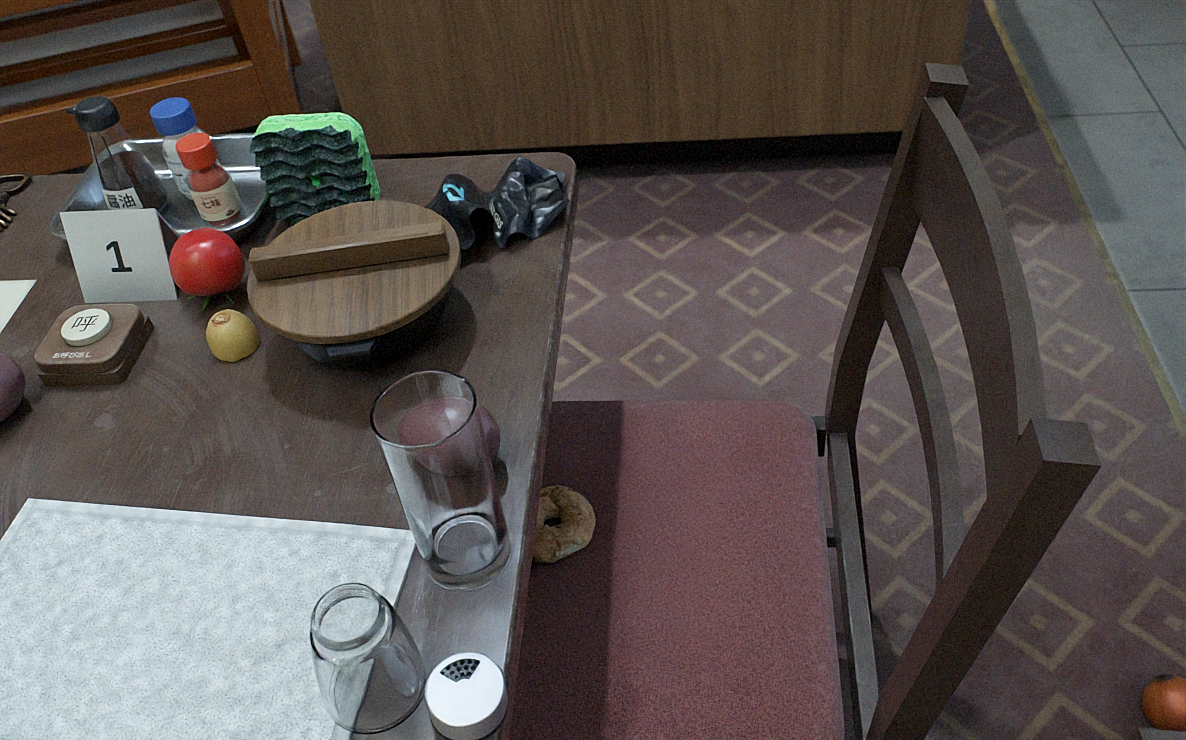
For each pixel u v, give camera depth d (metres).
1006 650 1.389
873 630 1.429
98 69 2.066
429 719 0.617
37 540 0.738
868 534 1.543
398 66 2.089
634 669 0.926
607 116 2.142
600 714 0.901
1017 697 1.341
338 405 0.815
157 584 0.701
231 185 0.983
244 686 0.639
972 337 0.771
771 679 0.907
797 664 0.918
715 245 2.072
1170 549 1.478
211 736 0.617
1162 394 1.686
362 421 0.800
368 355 0.774
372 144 2.225
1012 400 0.628
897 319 0.954
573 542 1.007
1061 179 2.124
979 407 0.741
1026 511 0.593
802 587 0.976
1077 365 1.749
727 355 1.843
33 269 0.985
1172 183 2.081
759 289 1.963
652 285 2.001
